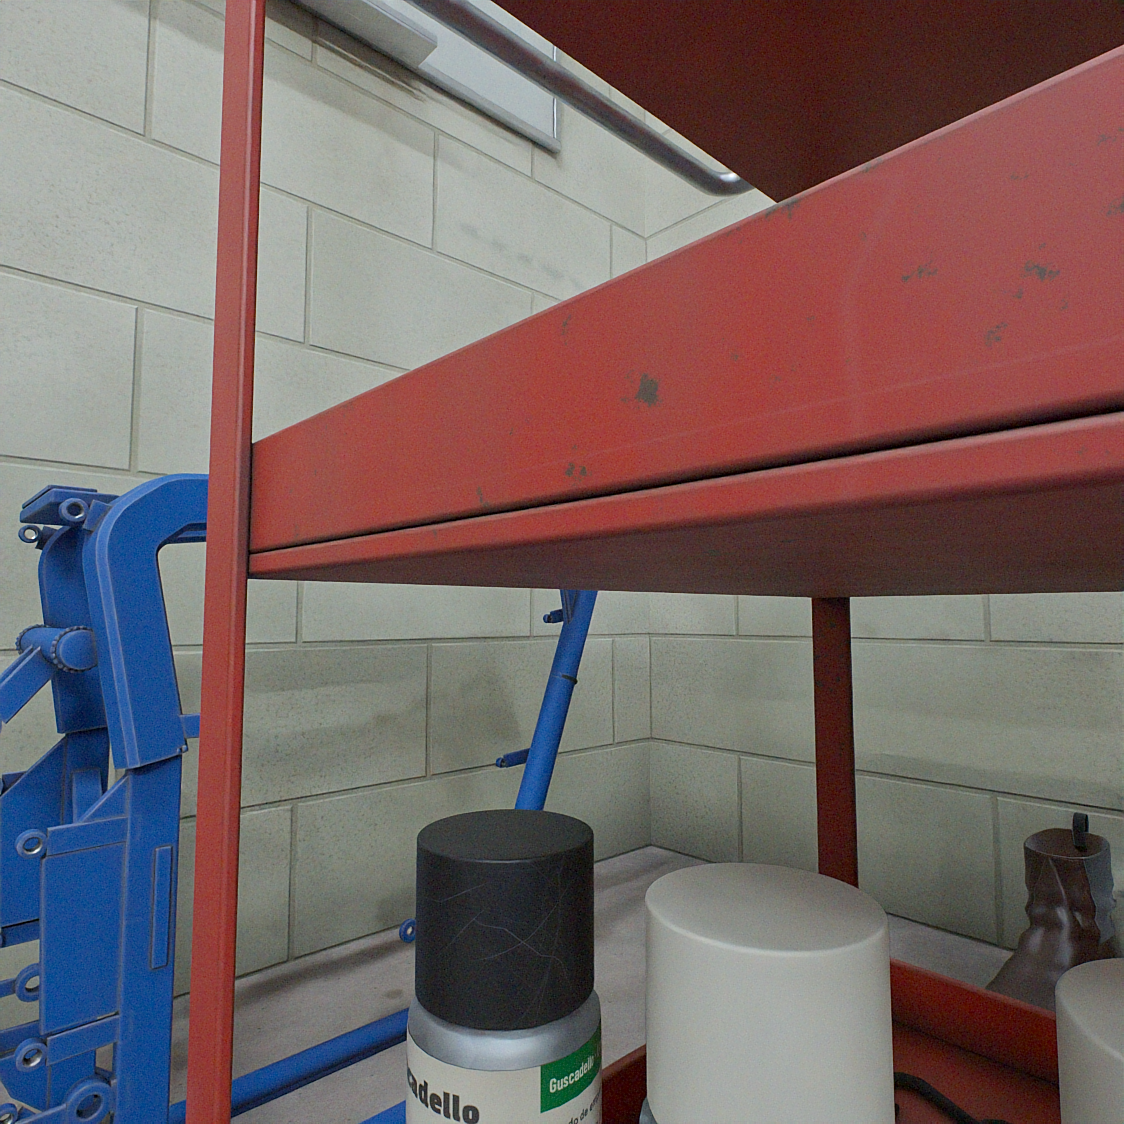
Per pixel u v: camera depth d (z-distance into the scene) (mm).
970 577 270
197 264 906
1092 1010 140
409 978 897
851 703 551
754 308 112
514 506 152
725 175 580
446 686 1118
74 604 609
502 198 1248
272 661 941
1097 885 786
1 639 755
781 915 184
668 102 453
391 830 1042
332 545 211
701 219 1400
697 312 119
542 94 1305
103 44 849
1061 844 873
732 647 1301
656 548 153
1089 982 151
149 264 869
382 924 1025
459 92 1178
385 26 1039
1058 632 945
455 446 168
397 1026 758
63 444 801
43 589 600
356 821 1007
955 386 90
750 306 112
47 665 512
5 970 742
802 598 1208
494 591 1190
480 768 1152
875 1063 169
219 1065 241
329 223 1029
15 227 783
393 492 187
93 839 452
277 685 944
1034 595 966
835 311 102
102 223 838
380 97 1096
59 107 816
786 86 440
